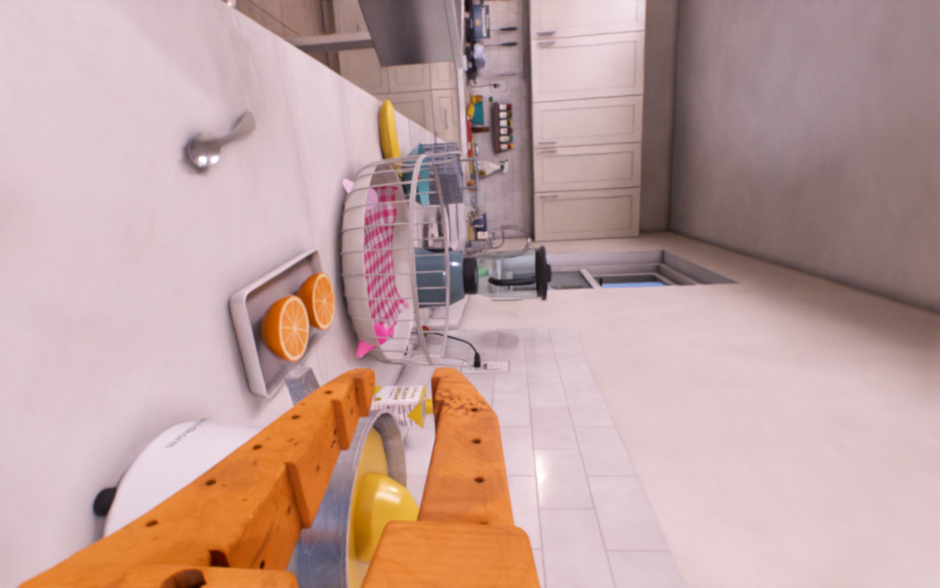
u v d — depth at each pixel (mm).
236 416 480
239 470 83
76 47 314
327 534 287
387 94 3175
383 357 859
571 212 3540
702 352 1207
